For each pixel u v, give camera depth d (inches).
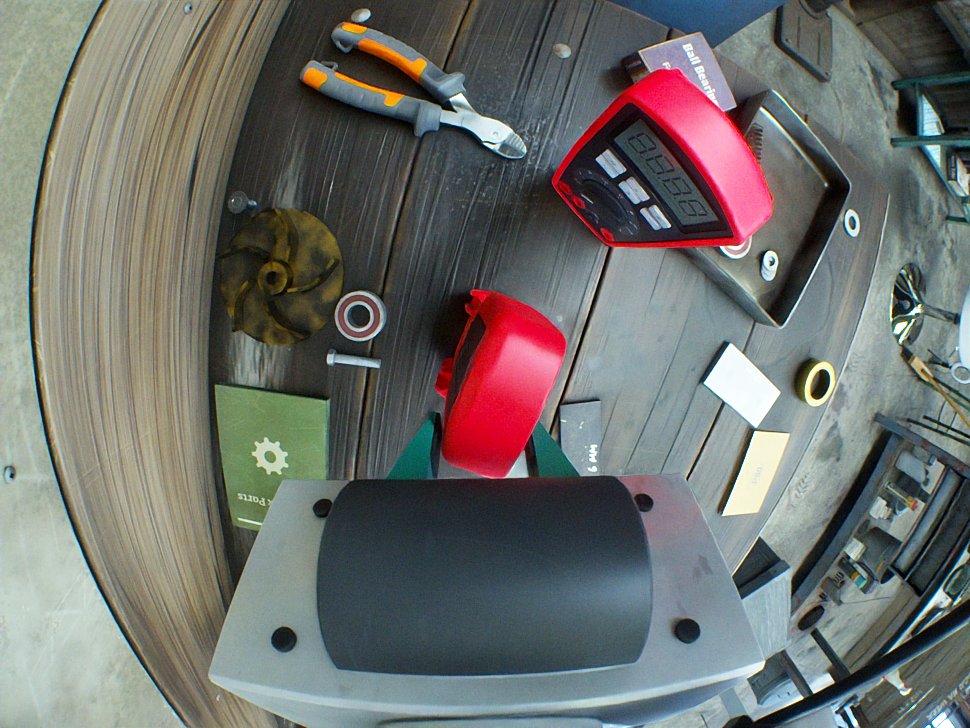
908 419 57.68
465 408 5.91
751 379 13.38
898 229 39.44
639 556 2.72
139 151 4.90
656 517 4.00
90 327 5.62
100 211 4.64
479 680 2.71
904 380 53.49
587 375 13.24
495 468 6.44
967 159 21.34
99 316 5.84
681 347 12.99
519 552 2.74
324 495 4.19
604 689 2.62
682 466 15.26
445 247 11.03
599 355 12.95
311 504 4.08
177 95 4.96
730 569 18.66
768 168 9.82
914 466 46.97
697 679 2.60
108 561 7.22
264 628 2.90
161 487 9.94
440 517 2.91
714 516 16.71
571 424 13.83
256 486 13.77
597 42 7.99
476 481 3.44
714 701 102.75
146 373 8.30
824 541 70.87
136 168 5.10
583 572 2.67
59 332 4.65
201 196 8.12
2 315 2.95
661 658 2.79
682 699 2.97
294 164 9.28
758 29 26.01
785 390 14.06
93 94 2.61
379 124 9.06
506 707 2.55
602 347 12.83
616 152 6.01
